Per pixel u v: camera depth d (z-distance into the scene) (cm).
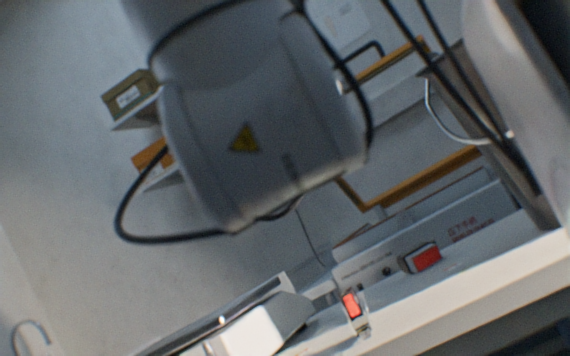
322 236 316.5
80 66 348.2
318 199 315.3
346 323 116.1
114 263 353.8
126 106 302.0
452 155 283.0
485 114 52.5
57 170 359.1
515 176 97.1
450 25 288.9
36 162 362.8
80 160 354.0
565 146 40.8
